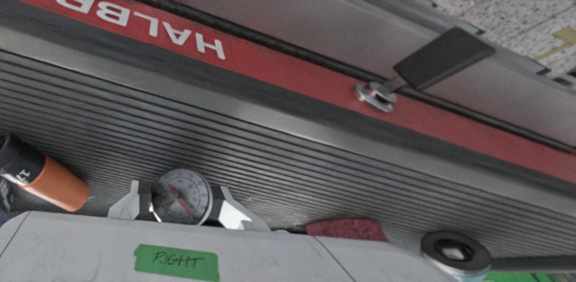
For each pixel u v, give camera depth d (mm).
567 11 753
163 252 89
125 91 99
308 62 143
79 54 80
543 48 856
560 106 155
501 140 156
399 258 84
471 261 167
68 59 82
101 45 80
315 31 135
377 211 173
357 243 92
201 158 140
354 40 136
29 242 96
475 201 141
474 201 141
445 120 149
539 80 147
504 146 151
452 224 174
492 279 1619
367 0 178
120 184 194
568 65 896
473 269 165
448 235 180
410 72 116
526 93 150
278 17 131
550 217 145
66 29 81
